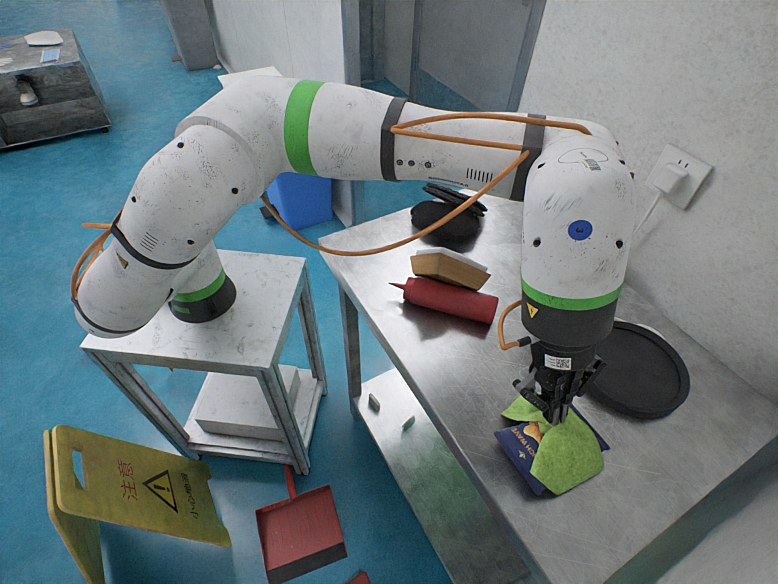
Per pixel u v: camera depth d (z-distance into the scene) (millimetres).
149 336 961
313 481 1463
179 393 1661
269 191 2307
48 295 1960
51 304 1927
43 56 2559
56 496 847
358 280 855
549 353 495
